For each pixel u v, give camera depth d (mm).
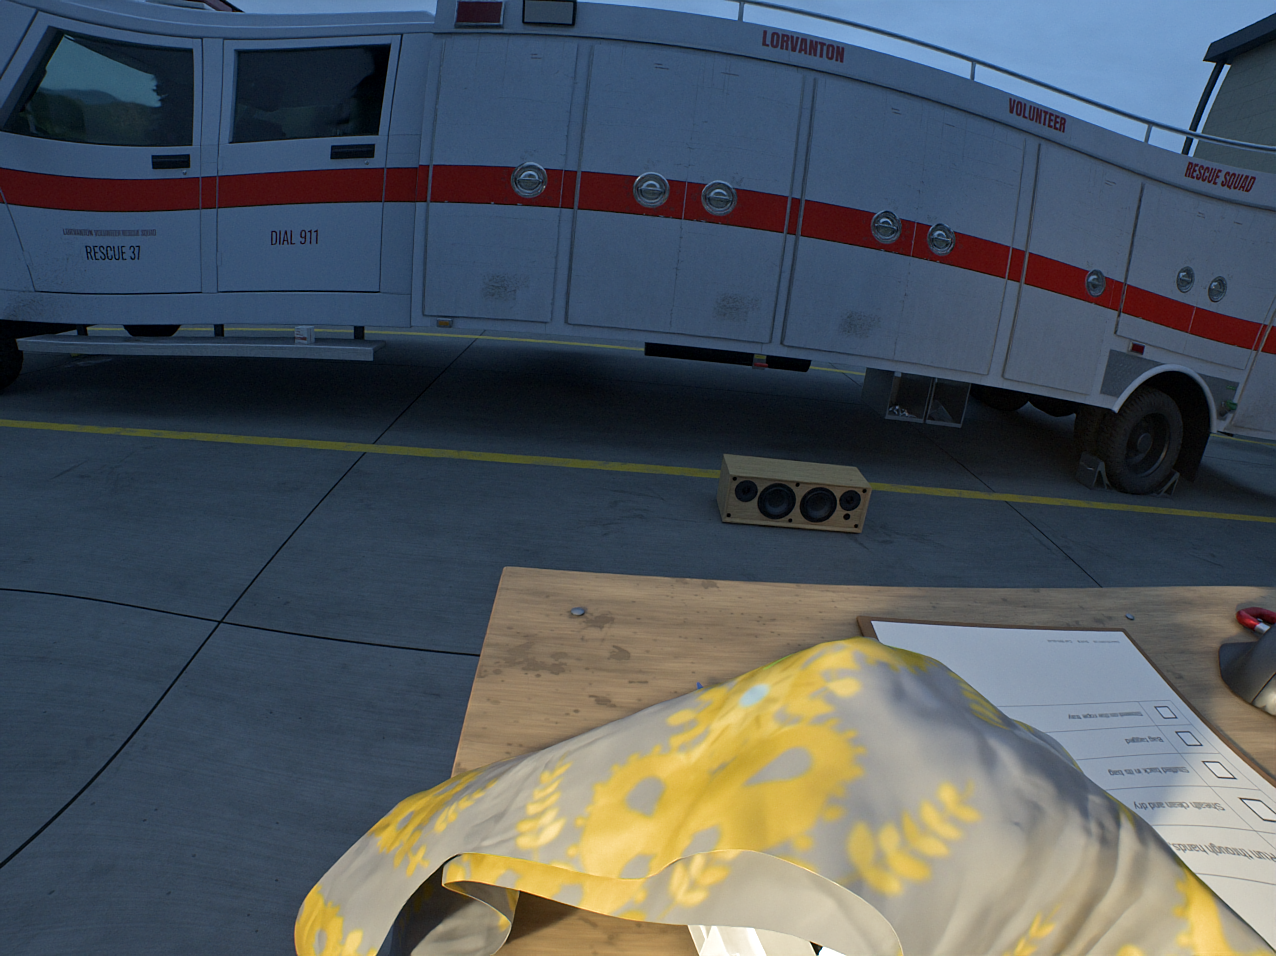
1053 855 100
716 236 2752
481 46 2353
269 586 1774
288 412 3213
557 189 2630
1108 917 107
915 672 147
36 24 2344
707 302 2862
